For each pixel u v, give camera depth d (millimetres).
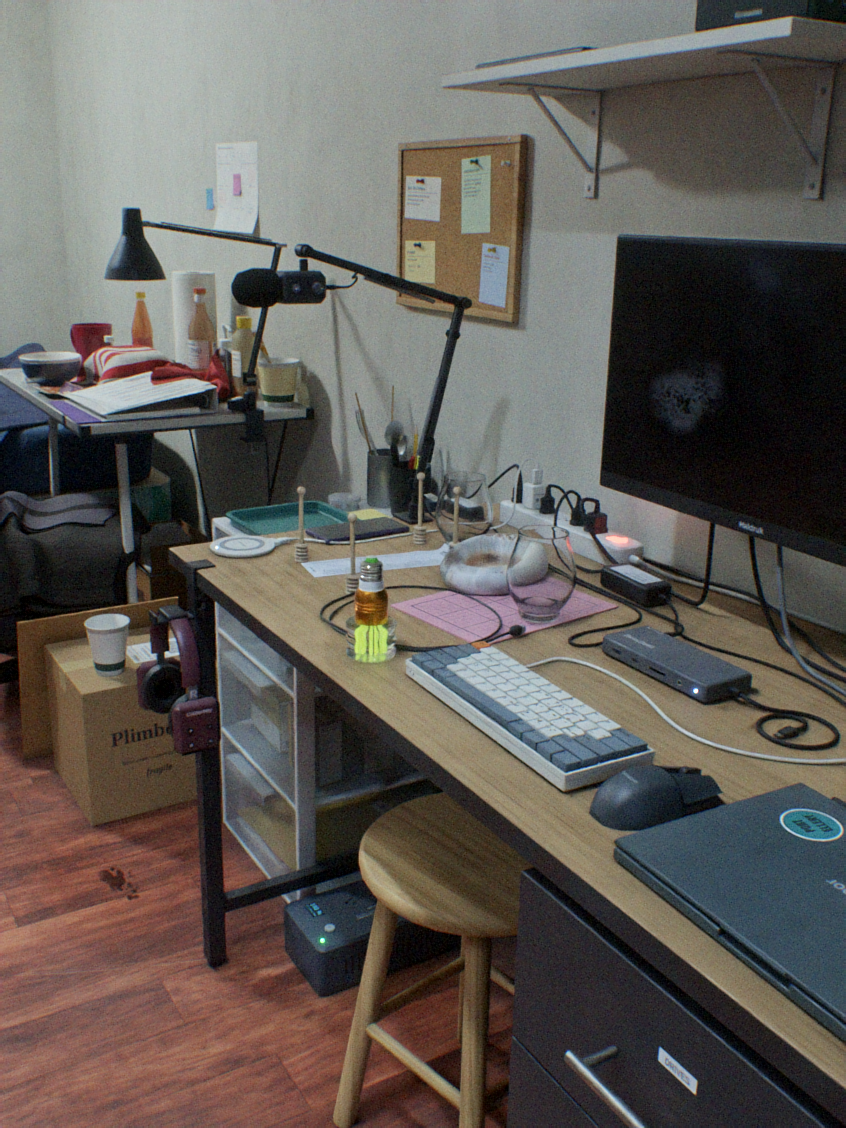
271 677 1966
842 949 751
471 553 1566
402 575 1561
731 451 1268
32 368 2739
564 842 908
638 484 1412
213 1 2817
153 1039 1717
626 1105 800
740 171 1435
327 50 2338
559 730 1042
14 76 4158
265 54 2599
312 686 1890
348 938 1817
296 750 1912
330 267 2464
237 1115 1577
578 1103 919
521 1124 999
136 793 2331
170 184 3274
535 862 914
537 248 1820
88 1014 1768
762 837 884
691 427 1317
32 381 2865
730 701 1178
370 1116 1580
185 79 3056
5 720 2761
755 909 792
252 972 1872
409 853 1413
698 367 1294
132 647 2441
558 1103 940
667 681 1207
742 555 1524
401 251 2169
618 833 923
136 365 2706
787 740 1093
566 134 1635
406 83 2092
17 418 3237
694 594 1507
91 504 2912
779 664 1278
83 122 3957
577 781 984
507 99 1833
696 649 1253
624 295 1385
